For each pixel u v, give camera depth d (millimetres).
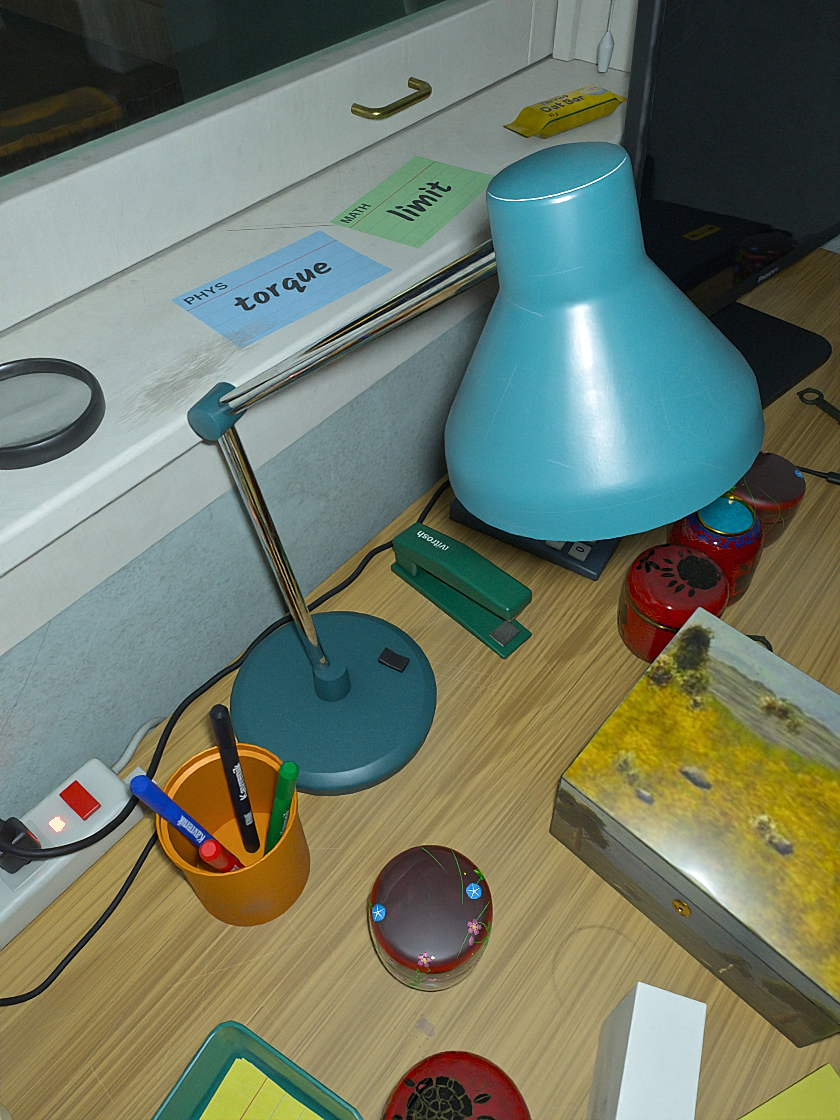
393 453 752
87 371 459
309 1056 482
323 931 527
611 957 517
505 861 556
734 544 634
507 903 538
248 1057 476
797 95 697
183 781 497
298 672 629
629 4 749
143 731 617
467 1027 491
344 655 639
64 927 529
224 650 690
